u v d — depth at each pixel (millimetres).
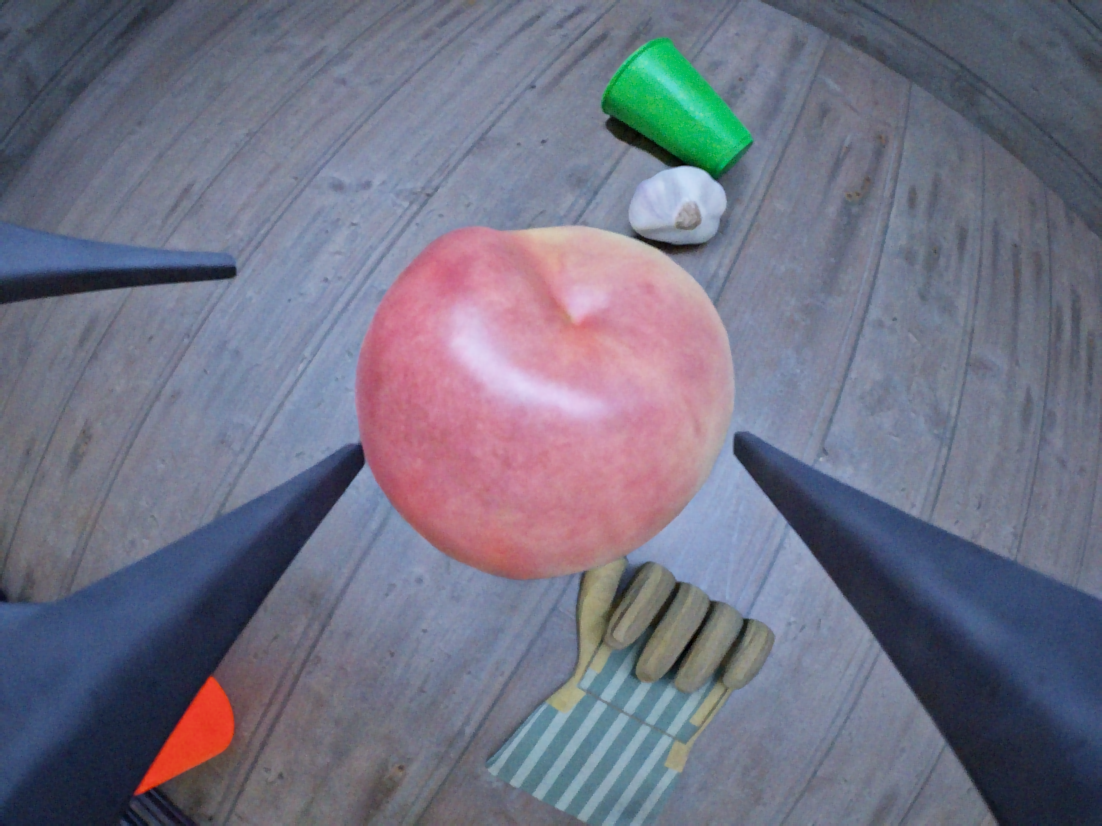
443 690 290
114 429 329
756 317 353
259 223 375
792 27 453
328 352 345
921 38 383
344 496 320
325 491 90
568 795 262
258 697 283
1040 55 290
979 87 383
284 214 376
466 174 383
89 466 321
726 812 266
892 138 410
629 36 434
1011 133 399
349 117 404
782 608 302
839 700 285
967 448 329
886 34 408
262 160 394
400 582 307
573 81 413
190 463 323
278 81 424
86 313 357
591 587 298
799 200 382
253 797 262
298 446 328
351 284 358
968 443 330
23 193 410
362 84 416
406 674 292
